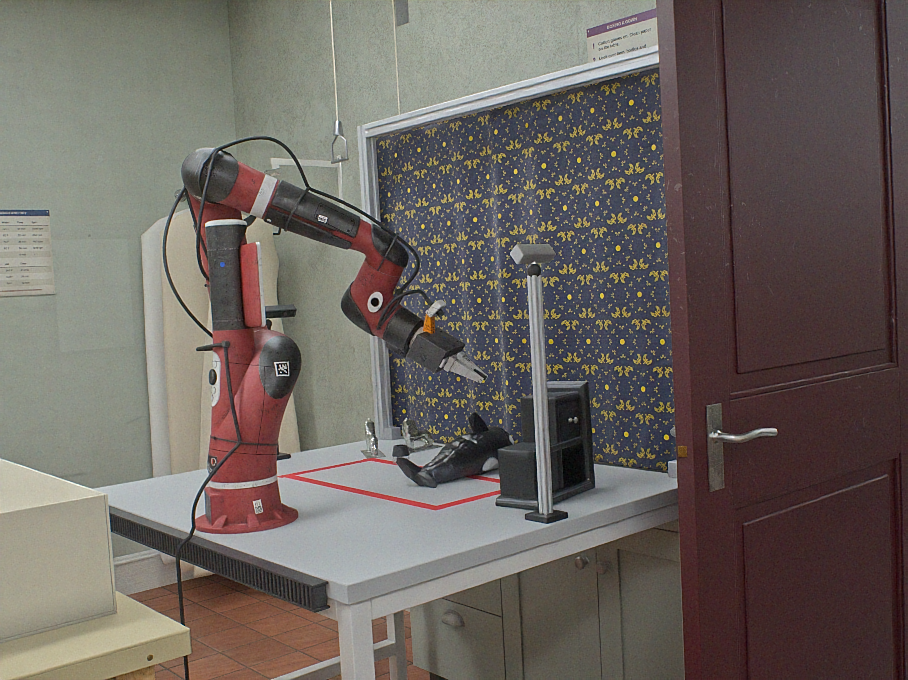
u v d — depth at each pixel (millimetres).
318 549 1729
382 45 3797
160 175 4468
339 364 4198
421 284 2863
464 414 2787
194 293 4203
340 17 3992
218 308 1917
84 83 4232
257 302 1855
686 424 1765
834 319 2073
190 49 4559
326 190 4167
